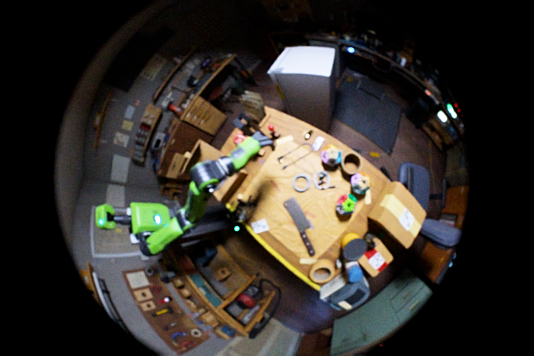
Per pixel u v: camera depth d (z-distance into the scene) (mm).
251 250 1435
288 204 492
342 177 414
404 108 675
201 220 939
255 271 1354
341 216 392
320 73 505
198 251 1489
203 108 1493
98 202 605
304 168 489
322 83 575
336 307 198
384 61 478
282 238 481
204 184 267
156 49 528
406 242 160
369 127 997
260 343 445
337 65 957
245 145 334
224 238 1653
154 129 1466
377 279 606
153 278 691
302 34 981
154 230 432
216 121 1817
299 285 1066
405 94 591
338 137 1177
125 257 578
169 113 1525
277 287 1149
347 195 351
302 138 510
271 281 1230
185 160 1812
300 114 1115
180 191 2320
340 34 512
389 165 849
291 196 496
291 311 971
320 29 625
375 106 944
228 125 1963
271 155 564
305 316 851
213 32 858
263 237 520
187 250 1542
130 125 1035
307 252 423
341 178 415
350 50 566
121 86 503
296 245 449
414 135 621
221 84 1869
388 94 807
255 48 1552
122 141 1027
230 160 310
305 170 486
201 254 1473
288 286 1120
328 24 510
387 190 278
